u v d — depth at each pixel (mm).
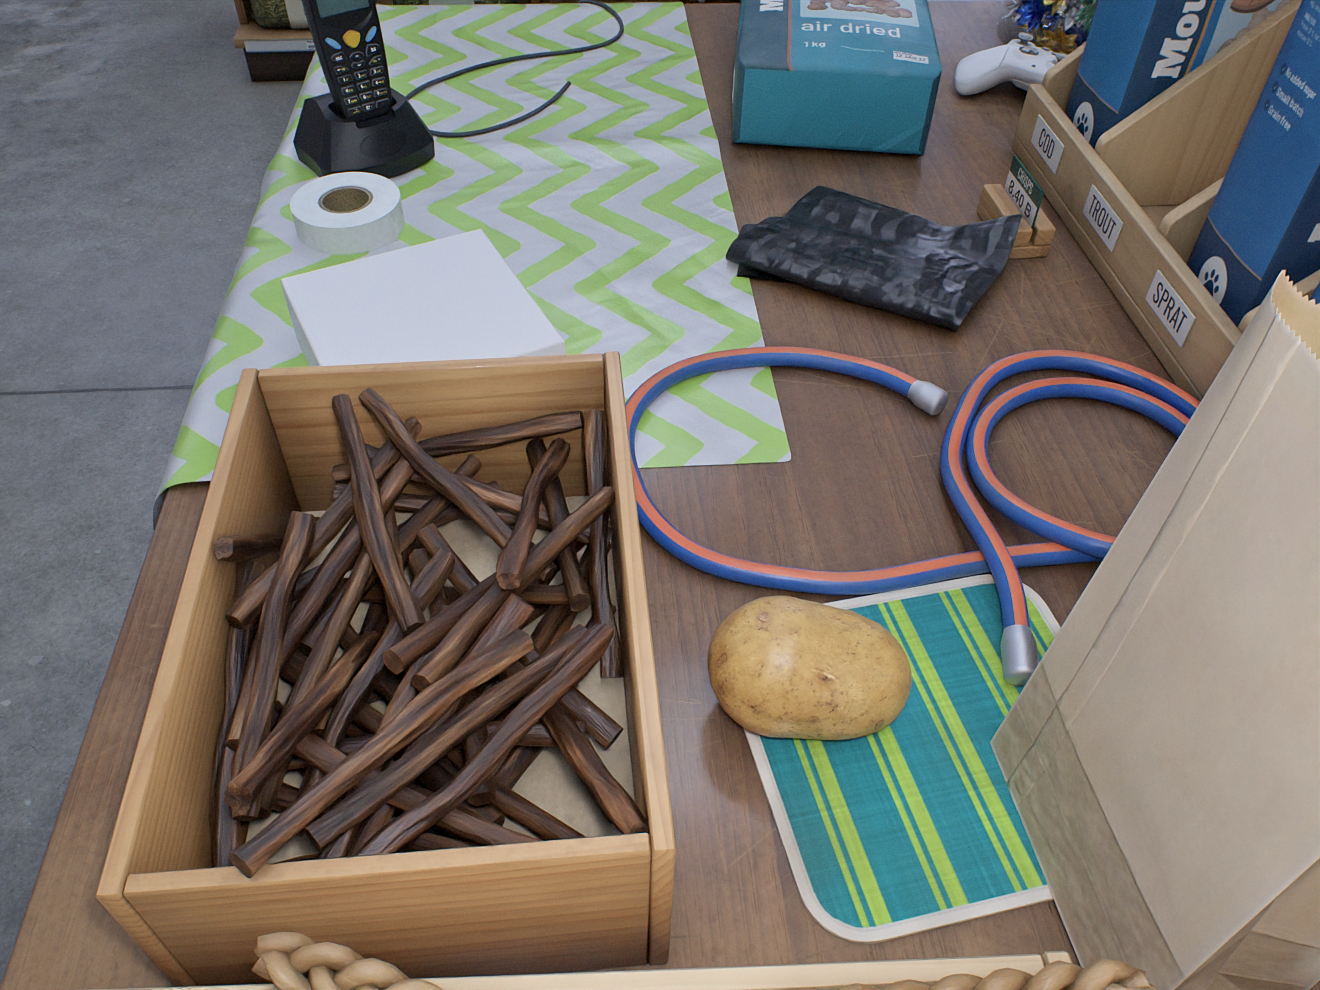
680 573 632
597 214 912
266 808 455
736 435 717
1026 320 817
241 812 396
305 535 508
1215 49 836
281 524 609
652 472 692
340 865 384
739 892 496
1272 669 334
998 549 611
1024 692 514
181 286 2034
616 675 562
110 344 1905
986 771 540
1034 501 680
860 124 969
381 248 869
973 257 854
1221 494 355
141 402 1796
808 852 508
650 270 854
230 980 439
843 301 830
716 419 728
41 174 2321
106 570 1536
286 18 2557
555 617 555
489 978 338
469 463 609
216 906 387
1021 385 741
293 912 397
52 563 1544
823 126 974
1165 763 397
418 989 317
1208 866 377
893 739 553
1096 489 689
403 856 387
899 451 711
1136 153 875
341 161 918
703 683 578
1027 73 1048
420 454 549
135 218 2202
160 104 2563
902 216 905
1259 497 334
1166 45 831
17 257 2094
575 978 338
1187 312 742
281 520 610
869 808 525
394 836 415
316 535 524
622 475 527
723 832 517
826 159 989
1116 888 438
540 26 1188
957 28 1211
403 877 385
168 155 2389
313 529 519
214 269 2076
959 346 793
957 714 564
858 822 519
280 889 382
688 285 840
